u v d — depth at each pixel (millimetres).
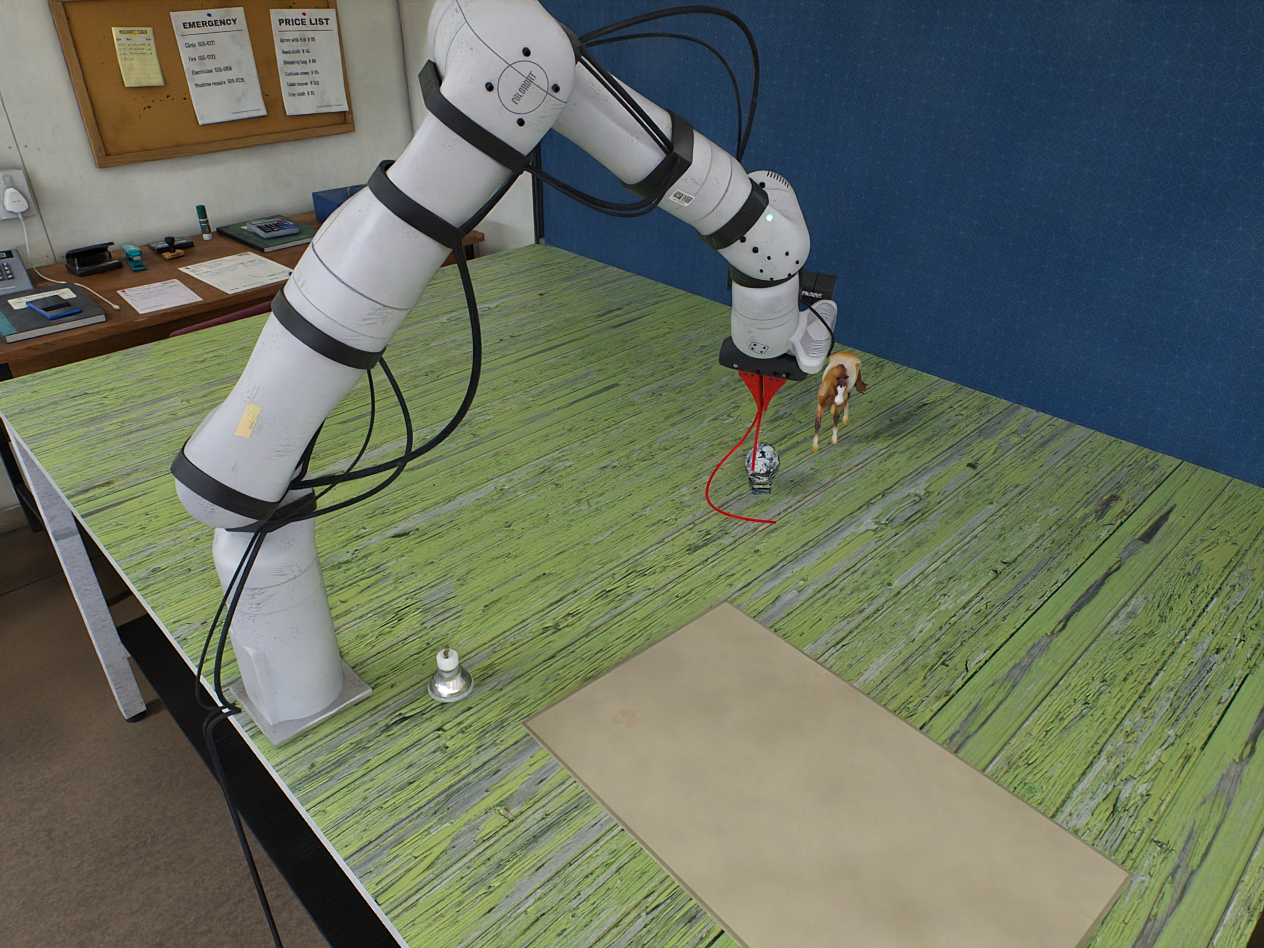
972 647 1019
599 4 1926
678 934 724
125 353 1728
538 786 850
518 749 888
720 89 1774
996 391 1574
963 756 883
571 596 1095
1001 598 1095
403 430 1462
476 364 743
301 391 712
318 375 707
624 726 910
